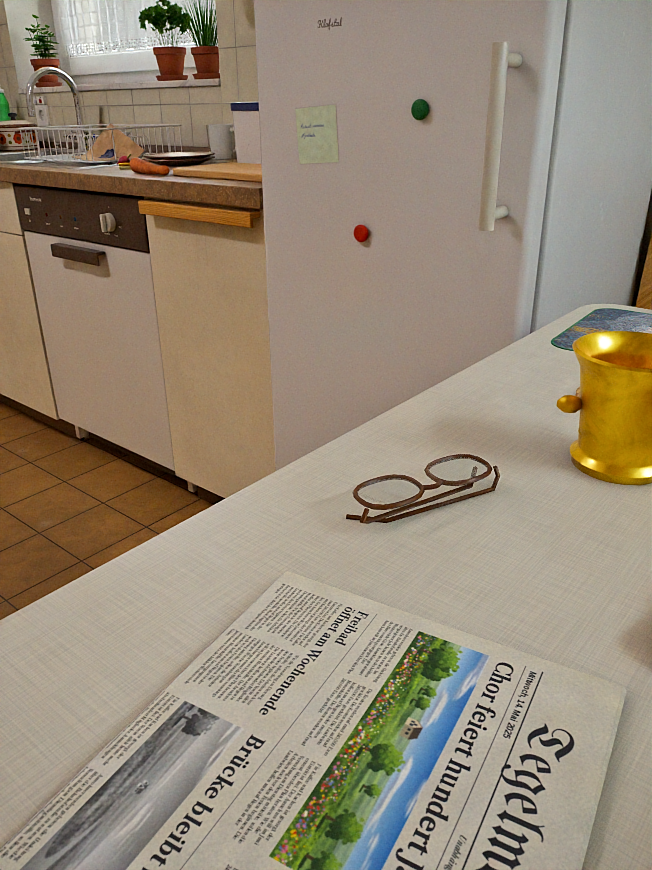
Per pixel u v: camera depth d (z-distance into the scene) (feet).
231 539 1.644
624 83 3.788
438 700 1.166
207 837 0.951
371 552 1.591
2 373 8.014
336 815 0.979
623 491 1.821
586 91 3.442
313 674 1.223
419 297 3.898
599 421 1.831
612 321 3.189
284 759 1.064
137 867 0.913
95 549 5.918
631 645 1.308
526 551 1.586
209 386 5.607
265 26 3.941
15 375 7.813
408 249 3.838
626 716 1.157
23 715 1.175
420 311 3.925
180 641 1.334
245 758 1.066
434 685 1.196
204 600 1.444
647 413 1.758
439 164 3.550
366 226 3.964
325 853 0.929
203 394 5.694
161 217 5.285
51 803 0.999
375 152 3.764
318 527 1.686
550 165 3.404
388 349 4.161
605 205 4.049
